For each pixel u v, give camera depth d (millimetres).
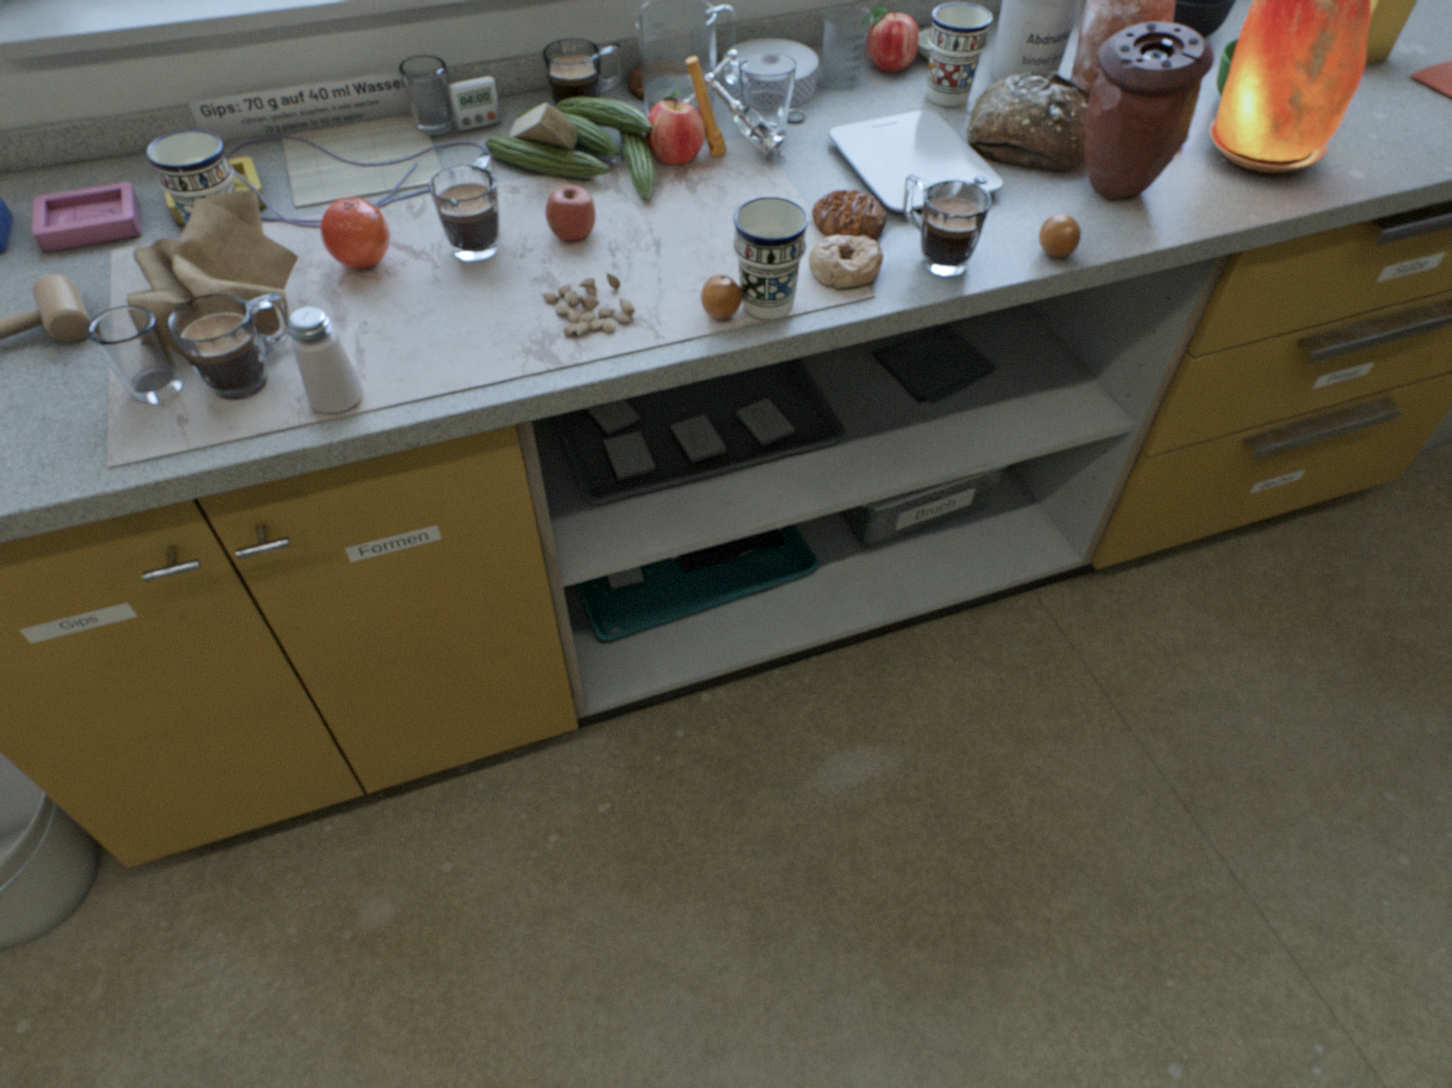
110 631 1206
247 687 1359
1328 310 1575
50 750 1319
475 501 1252
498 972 1566
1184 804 1745
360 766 1581
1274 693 1886
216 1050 1499
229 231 1171
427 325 1197
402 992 1548
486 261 1278
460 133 1480
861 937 1600
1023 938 1600
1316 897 1646
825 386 1734
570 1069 1481
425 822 1720
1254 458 1761
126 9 1353
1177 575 2061
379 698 1473
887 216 1348
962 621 1987
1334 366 1697
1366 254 1504
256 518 1156
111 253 1283
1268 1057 1497
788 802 1744
